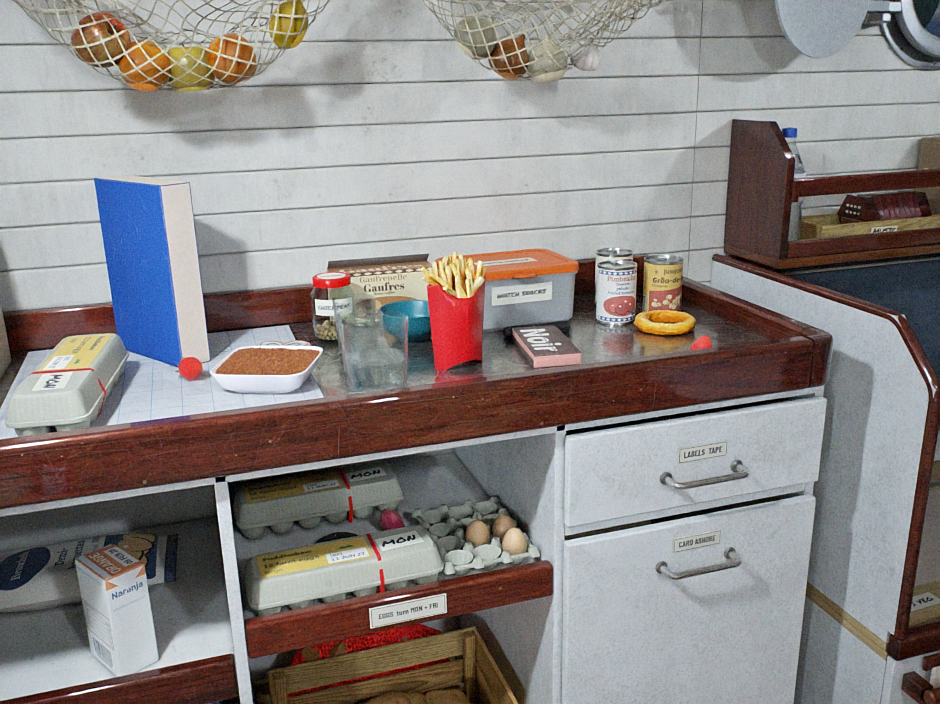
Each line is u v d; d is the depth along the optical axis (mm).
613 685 1493
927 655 1603
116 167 1546
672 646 1509
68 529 1689
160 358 1490
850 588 1667
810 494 1528
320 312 1561
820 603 1757
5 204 1508
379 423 1211
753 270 1840
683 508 1457
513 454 1534
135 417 1253
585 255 1882
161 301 1442
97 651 1331
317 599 1377
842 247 1839
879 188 1836
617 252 1775
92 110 1509
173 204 1385
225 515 1209
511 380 1260
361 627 1325
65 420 1150
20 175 1503
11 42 1444
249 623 1272
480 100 1715
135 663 1307
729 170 1925
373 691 1728
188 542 1675
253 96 1583
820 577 1748
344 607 1308
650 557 1438
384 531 1438
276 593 1309
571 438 1327
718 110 1885
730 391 1383
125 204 1438
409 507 1664
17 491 1085
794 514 1511
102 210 1490
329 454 1201
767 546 1512
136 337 1524
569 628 1428
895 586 1554
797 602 1573
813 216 2008
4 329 1492
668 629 1495
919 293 2103
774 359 1393
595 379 1300
